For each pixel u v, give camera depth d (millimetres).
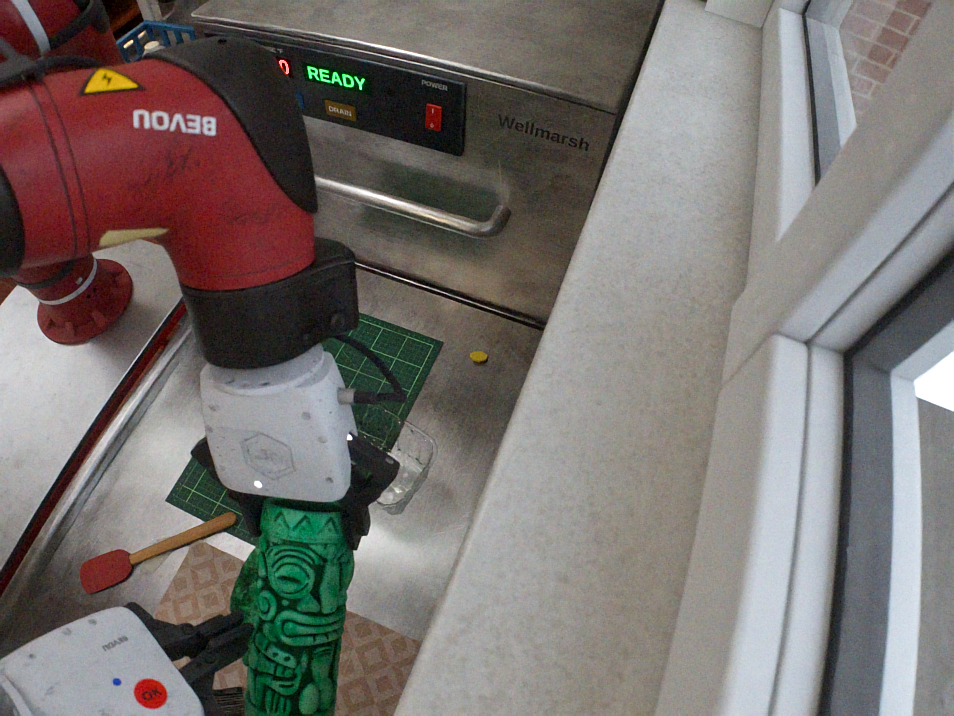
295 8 720
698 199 427
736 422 246
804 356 232
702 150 461
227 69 239
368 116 761
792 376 226
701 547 232
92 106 200
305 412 342
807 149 396
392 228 964
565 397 327
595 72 665
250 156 256
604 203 416
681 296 373
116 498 811
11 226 184
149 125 217
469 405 940
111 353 956
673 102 497
